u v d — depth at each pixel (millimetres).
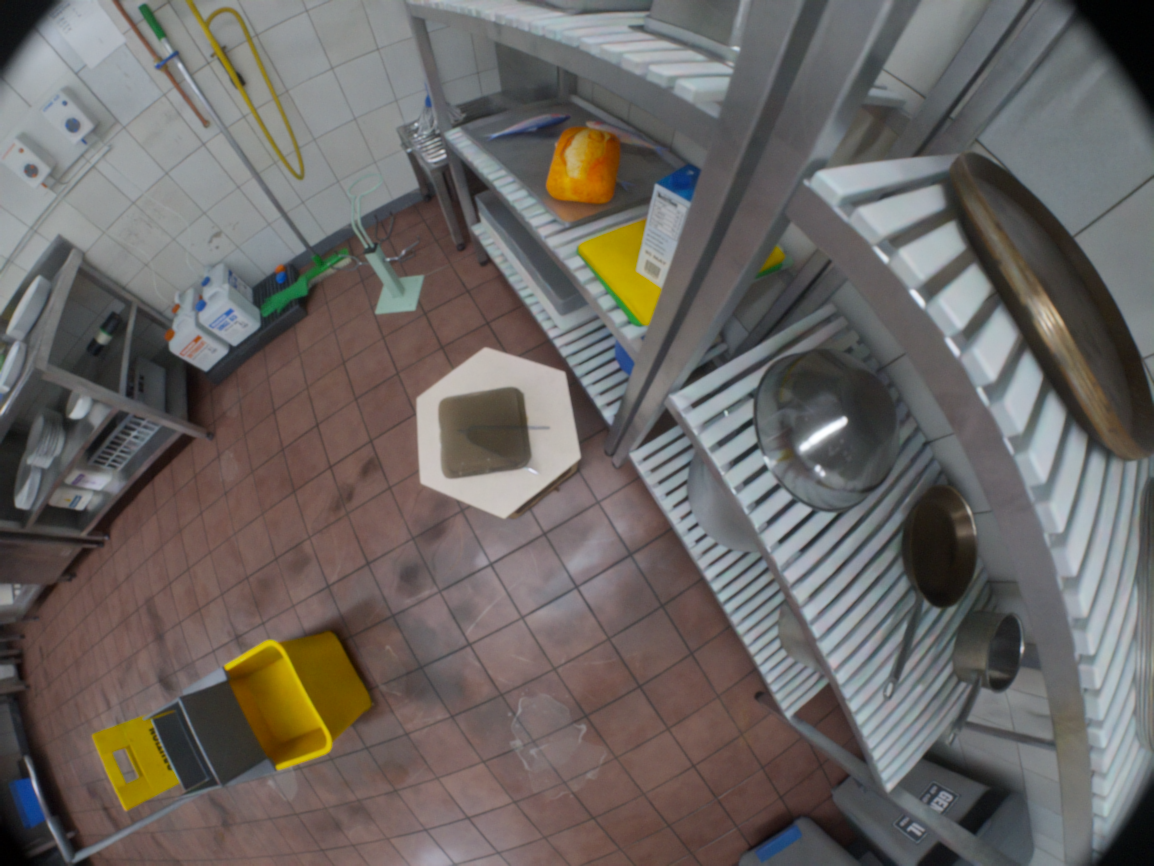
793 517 501
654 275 564
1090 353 110
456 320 1364
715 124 203
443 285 1416
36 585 801
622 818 860
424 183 1470
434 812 865
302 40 611
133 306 889
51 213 406
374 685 1003
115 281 798
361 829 820
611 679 1015
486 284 1409
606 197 639
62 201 417
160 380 1095
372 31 715
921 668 411
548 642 1052
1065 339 94
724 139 202
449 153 878
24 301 440
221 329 1150
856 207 419
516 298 1385
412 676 1017
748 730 939
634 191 676
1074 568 88
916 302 152
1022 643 322
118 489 991
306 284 1326
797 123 146
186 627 1019
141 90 389
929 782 544
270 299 1306
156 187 682
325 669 826
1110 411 78
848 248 178
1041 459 107
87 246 603
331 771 892
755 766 894
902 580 462
